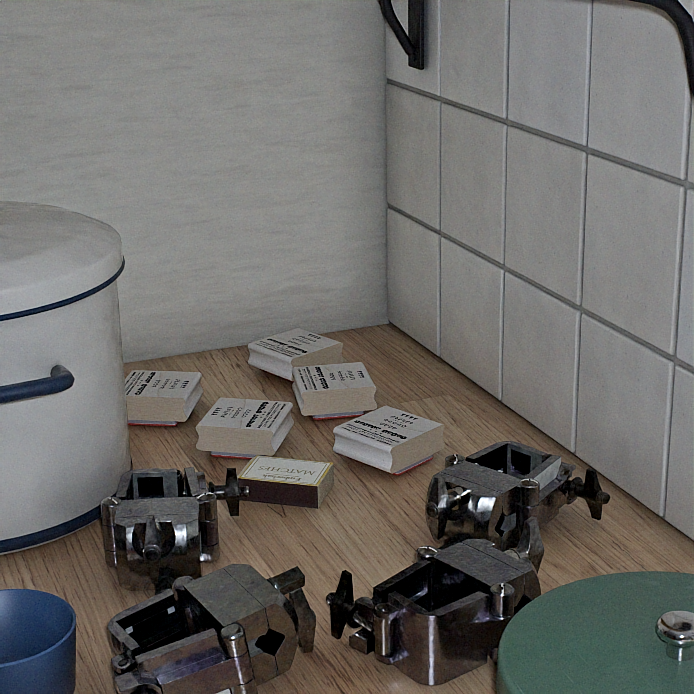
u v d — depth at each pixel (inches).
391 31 43.12
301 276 45.32
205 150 42.77
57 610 26.97
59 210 34.55
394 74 43.38
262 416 36.89
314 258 45.29
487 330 39.90
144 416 38.60
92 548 32.05
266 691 26.47
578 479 32.69
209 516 30.81
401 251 44.84
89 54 40.53
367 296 46.46
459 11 38.61
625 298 32.83
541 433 37.85
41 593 27.13
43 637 27.36
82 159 41.41
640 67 30.85
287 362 41.14
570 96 33.83
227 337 44.99
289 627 26.15
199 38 41.62
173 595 26.58
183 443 37.66
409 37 41.35
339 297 46.08
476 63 38.11
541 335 36.93
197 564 29.94
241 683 25.48
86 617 29.15
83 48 40.41
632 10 30.81
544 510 31.74
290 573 26.78
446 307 42.28
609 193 32.82
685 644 21.93
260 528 32.86
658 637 22.93
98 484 33.00
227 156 43.10
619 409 33.78
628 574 25.07
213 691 25.31
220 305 44.55
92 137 41.32
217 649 25.37
